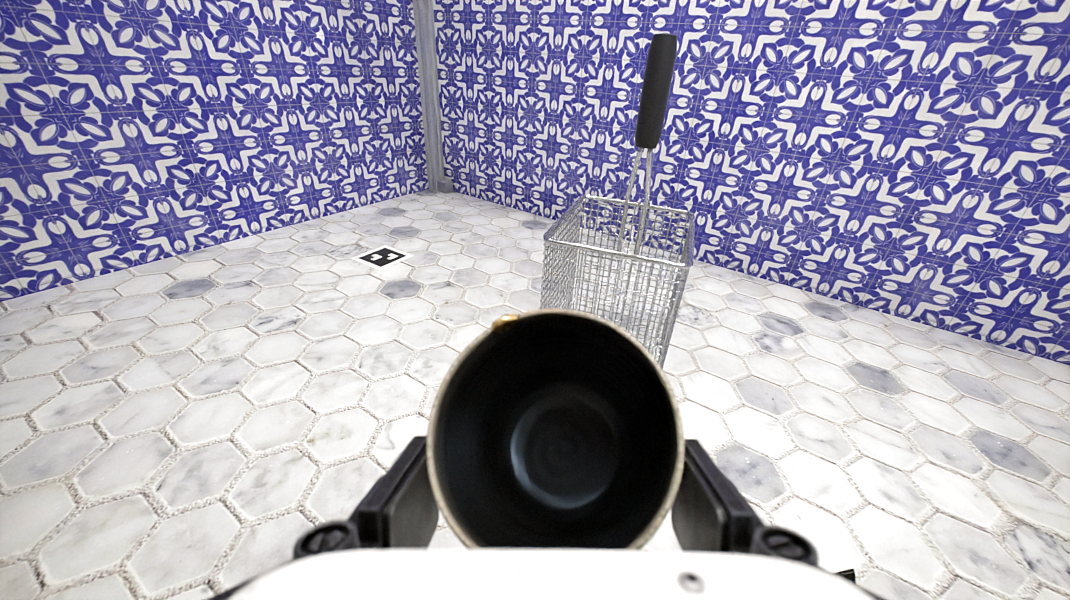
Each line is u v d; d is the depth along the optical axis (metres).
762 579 0.059
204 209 0.637
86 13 0.479
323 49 0.710
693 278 0.682
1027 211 0.501
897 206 0.565
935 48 0.488
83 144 0.509
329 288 0.573
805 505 0.332
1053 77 0.450
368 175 0.861
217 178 0.638
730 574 0.060
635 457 0.173
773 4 0.551
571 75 0.738
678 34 0.623
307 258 0.647
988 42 0.464
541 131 0.815
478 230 0.800
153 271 0.579
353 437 0.359
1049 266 0.509
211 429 0.356
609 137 0.746
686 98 0.652
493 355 0.150
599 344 0.153
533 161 0.853
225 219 0.665
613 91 0.709
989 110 0.484
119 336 0.453
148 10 0.520
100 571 0.258
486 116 0.872
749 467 0.361
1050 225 0.495
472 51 0.827
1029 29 0.445
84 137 0.508
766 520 0.319
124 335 0.455
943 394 0.466
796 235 0.646
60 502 0.293
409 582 0.058
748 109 0.613
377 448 0.351
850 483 0.354
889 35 0.504
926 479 0.363
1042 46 0.445
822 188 0.603
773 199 0.643
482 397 0.161
